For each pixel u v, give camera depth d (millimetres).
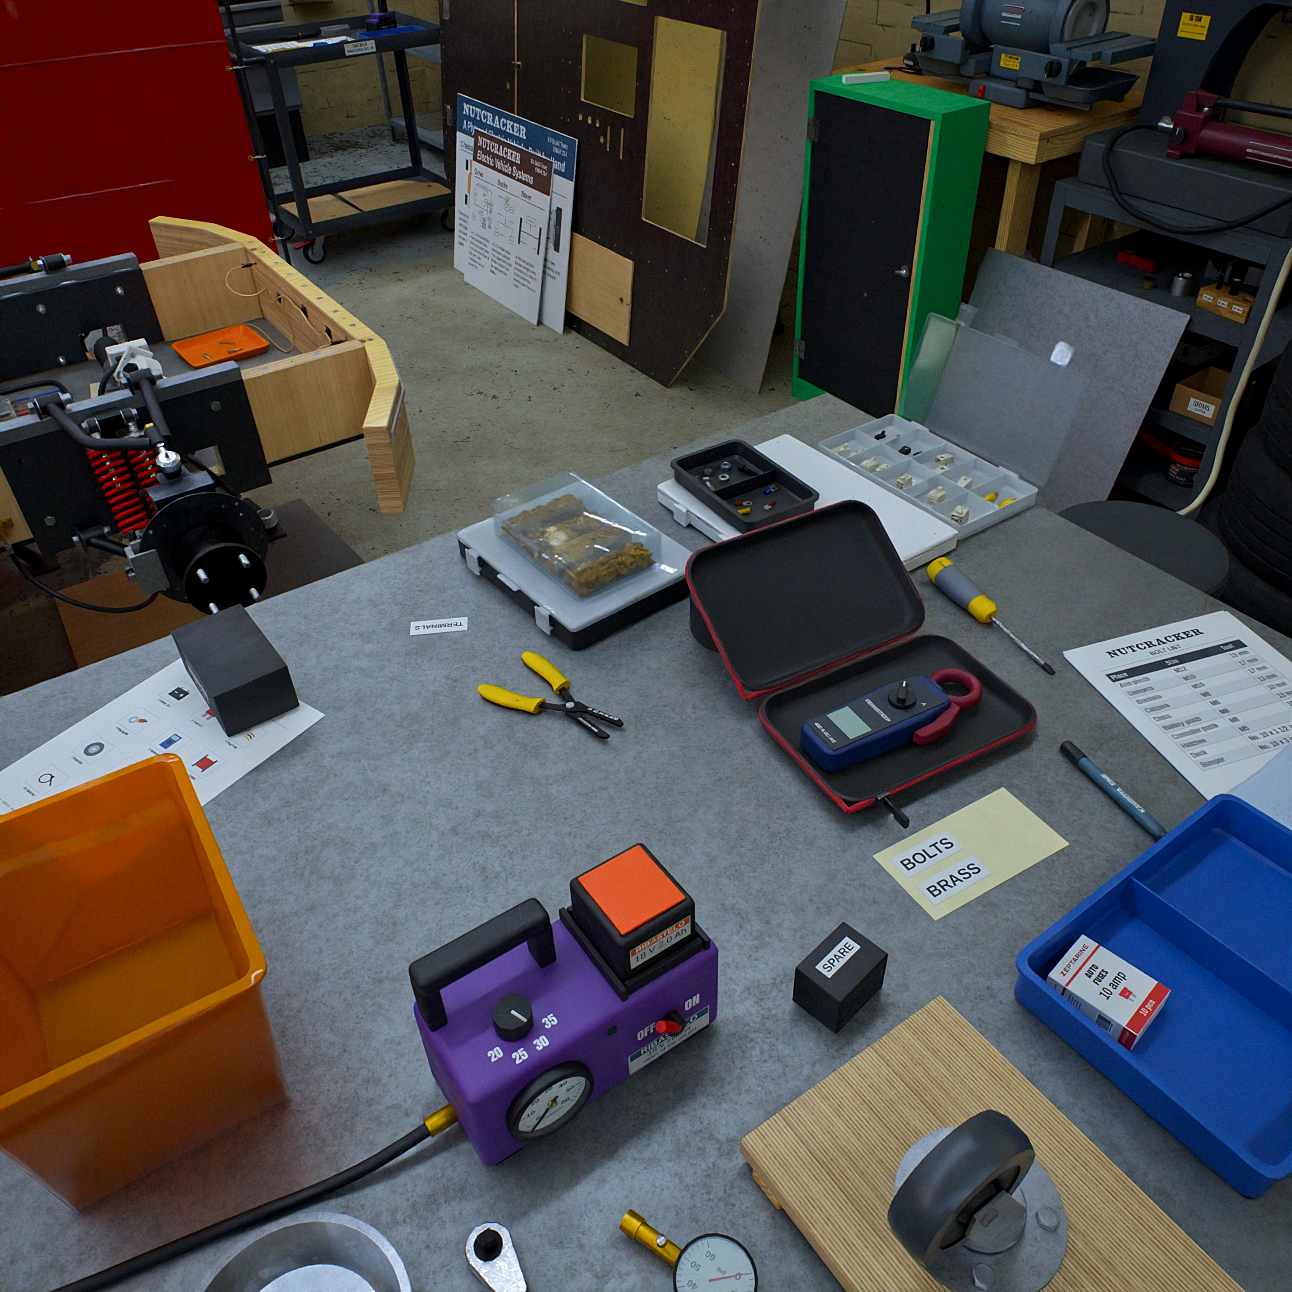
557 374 3809
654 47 3263
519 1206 759
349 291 4486
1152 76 2721
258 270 2669
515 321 4187
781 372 3765
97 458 1972
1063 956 898
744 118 3021
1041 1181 728
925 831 1011
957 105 2753
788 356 3864
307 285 2467
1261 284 2461
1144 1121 792
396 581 1353
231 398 2091
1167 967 887
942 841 1000
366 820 1045
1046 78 2739
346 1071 843
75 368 2596
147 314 2638
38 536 2018
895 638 1195
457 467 3322
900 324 3092
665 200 3885
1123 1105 802
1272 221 2423
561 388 3722
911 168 2846
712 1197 760
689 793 1059
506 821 1038
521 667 1215
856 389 3352
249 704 1132
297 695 1190
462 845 1017
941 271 2993
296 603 1323
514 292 4226
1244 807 965
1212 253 2948
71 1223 760
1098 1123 792
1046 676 1176
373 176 5143
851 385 3364
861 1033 854
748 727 1128
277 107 4289
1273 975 878
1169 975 881
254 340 2675
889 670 1186
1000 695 1140
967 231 2969
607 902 764
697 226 3728
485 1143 749
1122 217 2680
